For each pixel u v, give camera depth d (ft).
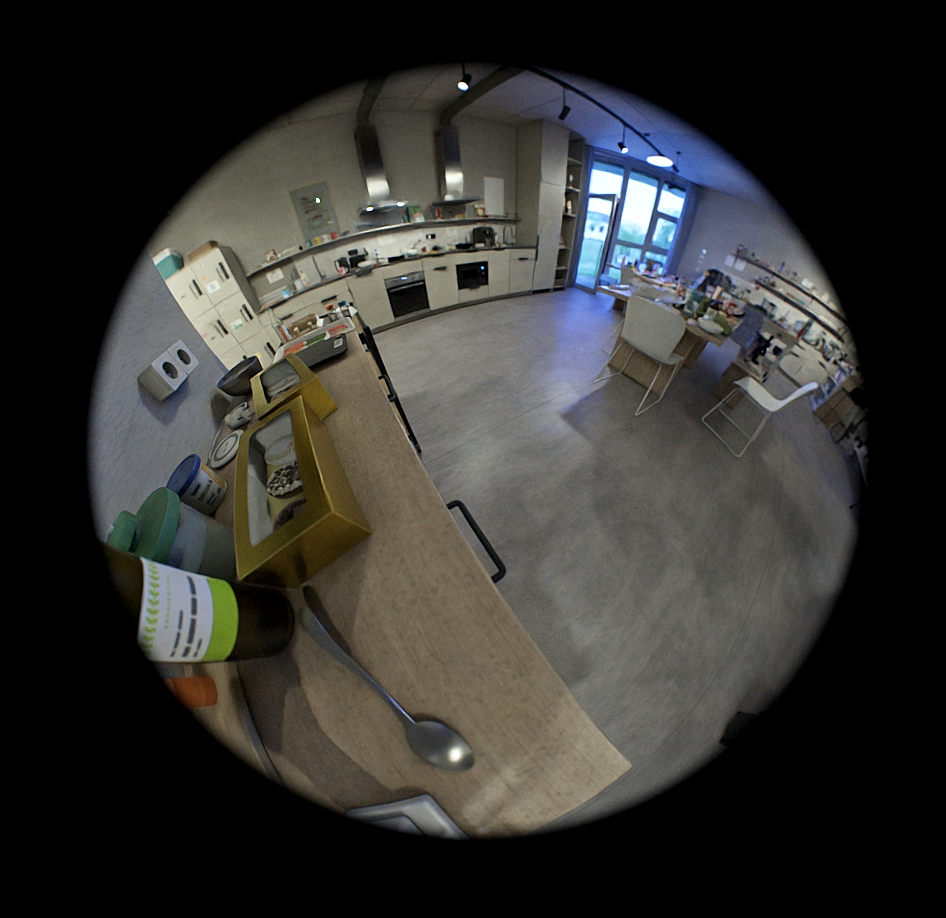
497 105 3.079
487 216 7.958
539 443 4.447
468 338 7.746
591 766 0.213
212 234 2.971
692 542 2.870
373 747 0.267
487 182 6.792
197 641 0.170
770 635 1.414
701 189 5.293
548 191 6.893
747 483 3.351
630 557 2.917
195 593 0.221
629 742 1.229
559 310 9.732
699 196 5.755
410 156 4.724
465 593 0.541
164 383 0.584
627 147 4.527
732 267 7.368
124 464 0.329
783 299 5.379
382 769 0.225
